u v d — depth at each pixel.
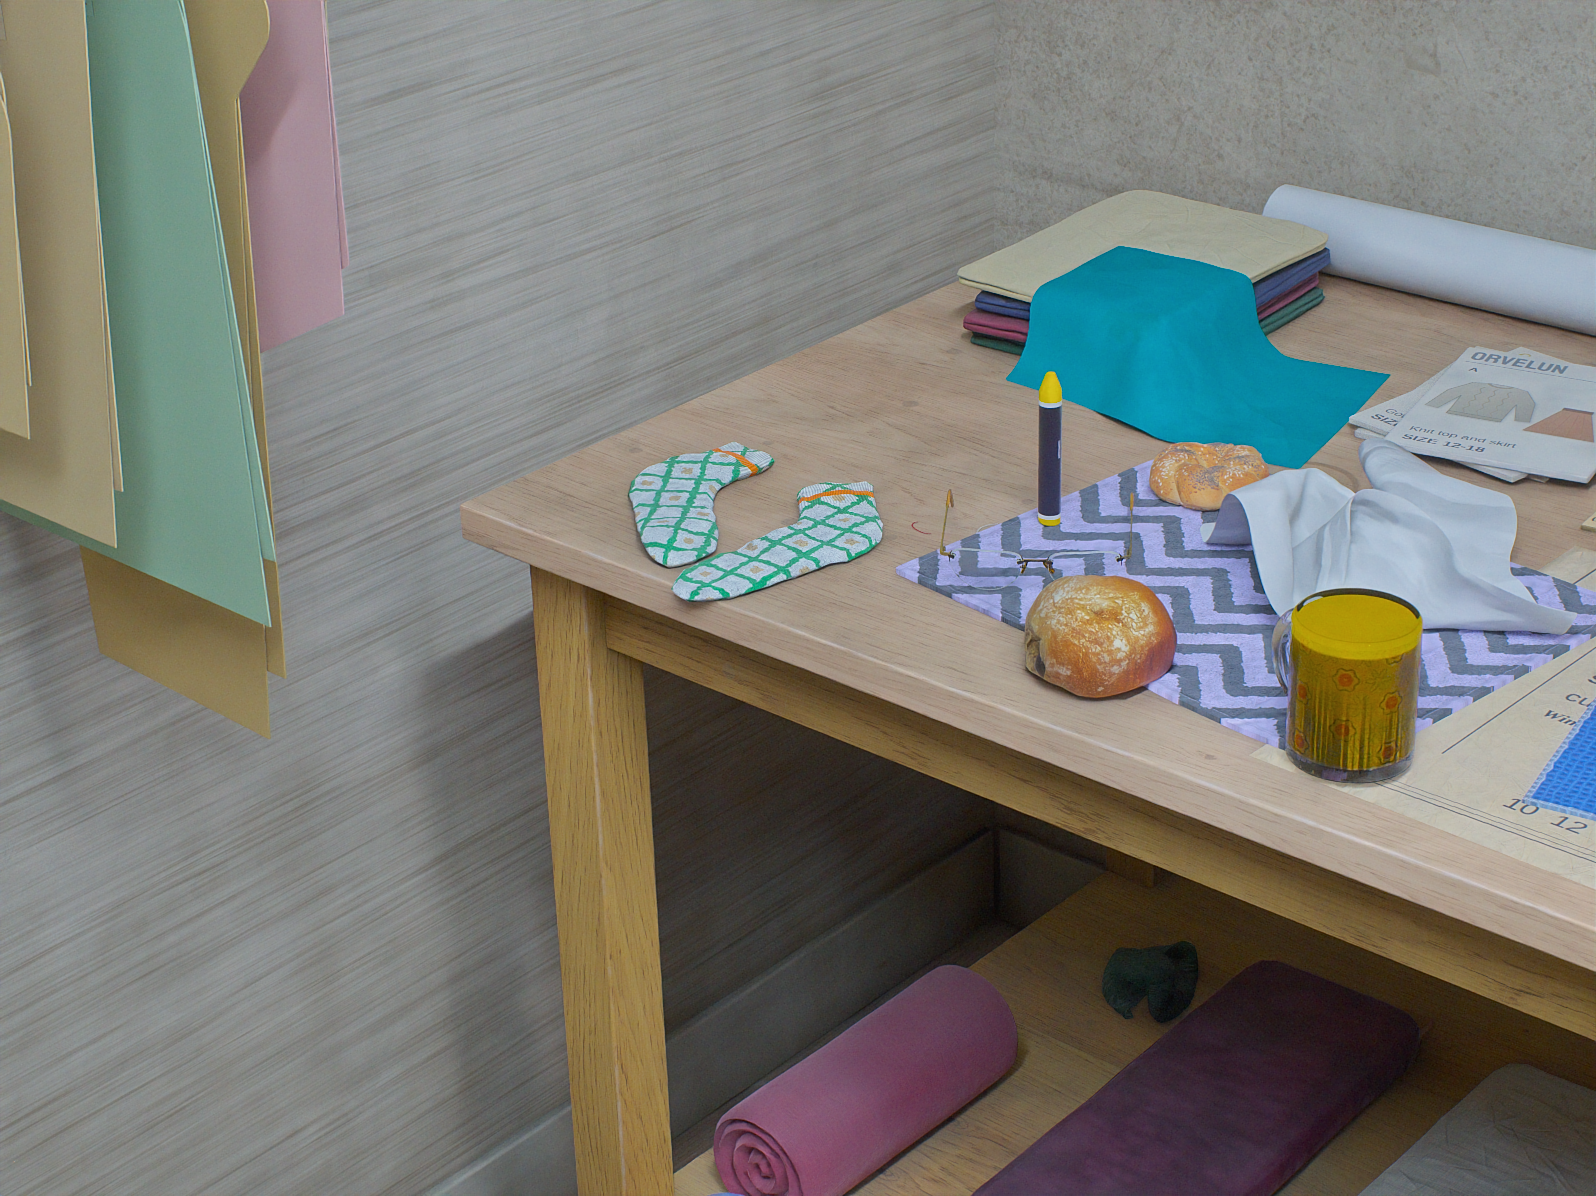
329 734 2.489
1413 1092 2.703
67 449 1.821
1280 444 2.294
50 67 1.685
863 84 2.788
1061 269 2.468
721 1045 3.017
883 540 2.161
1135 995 2.856
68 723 2.273
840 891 3.128
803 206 2.770
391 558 2.488
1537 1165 2.523
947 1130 2.673
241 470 1.812
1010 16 2.898
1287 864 1.884
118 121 1.768
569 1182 2.887
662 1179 2.520
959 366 2.460
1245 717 1.896
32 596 2.213
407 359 2.438
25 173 1.742
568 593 2.247
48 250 1.755
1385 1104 2.688
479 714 2.624
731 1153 2.576
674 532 2.152
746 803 2.960
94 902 2.343
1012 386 2.418
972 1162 2.630
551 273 2.539
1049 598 1.942
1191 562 2.101
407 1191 2.729
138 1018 2.413
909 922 3.220
